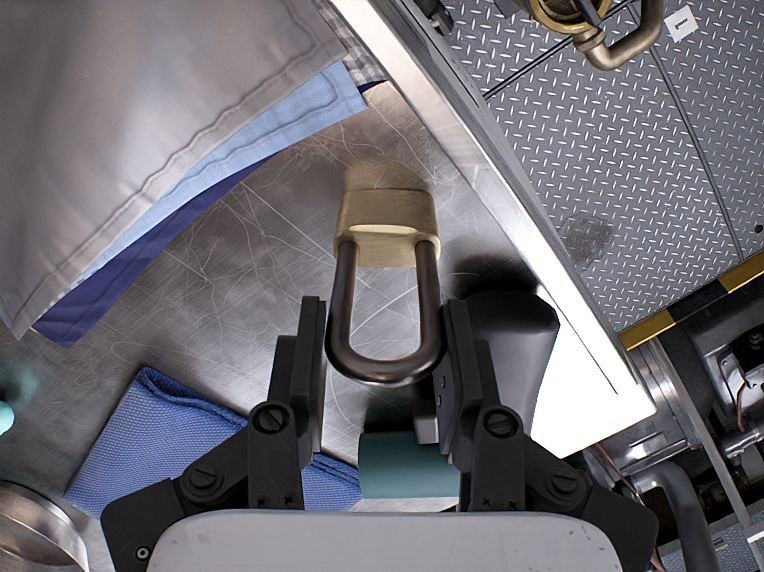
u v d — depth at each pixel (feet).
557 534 0.348
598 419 1.014
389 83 0.677
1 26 0.605
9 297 0.818
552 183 3.797
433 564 0.328
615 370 0.788
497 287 0.848
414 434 0.978
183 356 0.950
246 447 0.439
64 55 0.595
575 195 3.842
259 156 0.727
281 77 0.662
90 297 0.794
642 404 0.990
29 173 0.686
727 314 5.054
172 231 0.790
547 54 3.294
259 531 0.344
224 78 0.657
